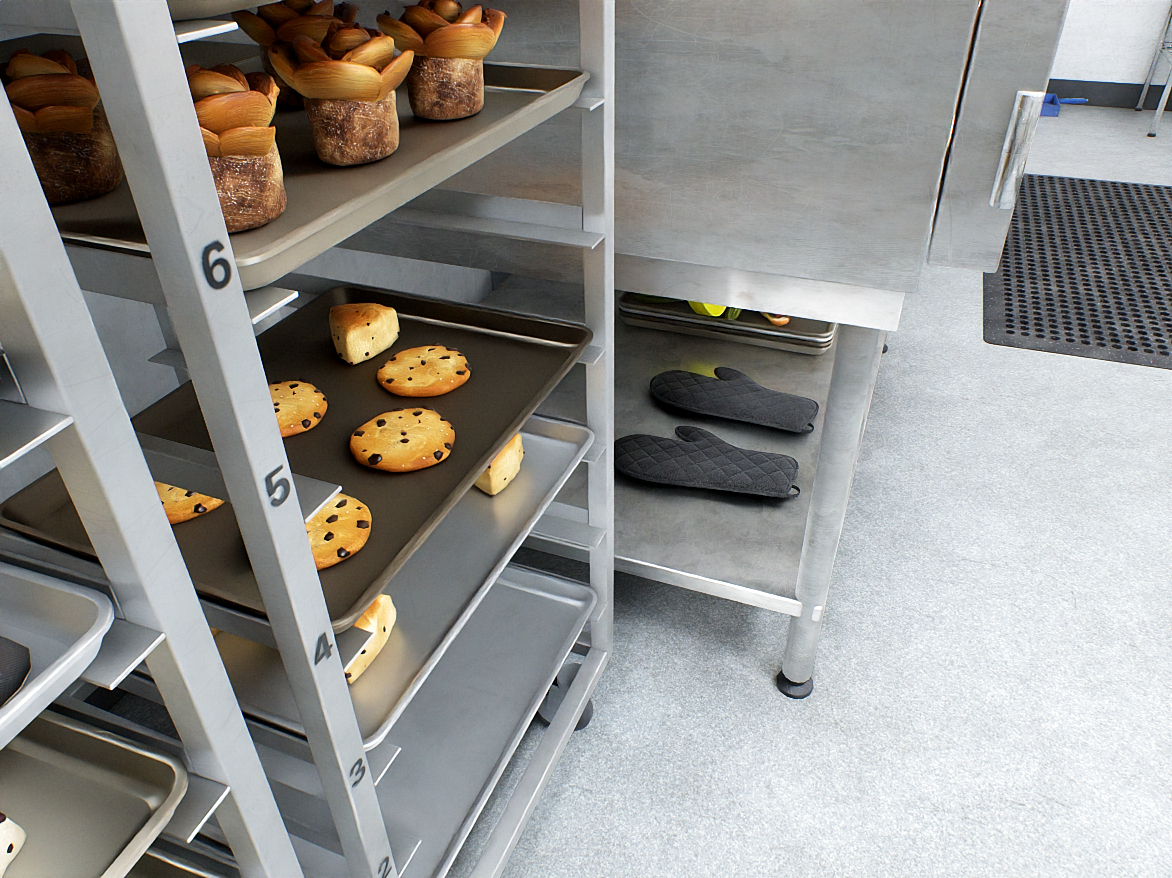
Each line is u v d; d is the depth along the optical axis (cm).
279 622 51.5
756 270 93.0
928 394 200.7
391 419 78.4
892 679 132.7
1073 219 288.5
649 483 143.1
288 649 52.8
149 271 42.5
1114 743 122.8
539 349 91.4
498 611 112.4
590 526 107.1
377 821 65.3
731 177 88.5
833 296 92.4
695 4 80.9
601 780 119.1
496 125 61.4
